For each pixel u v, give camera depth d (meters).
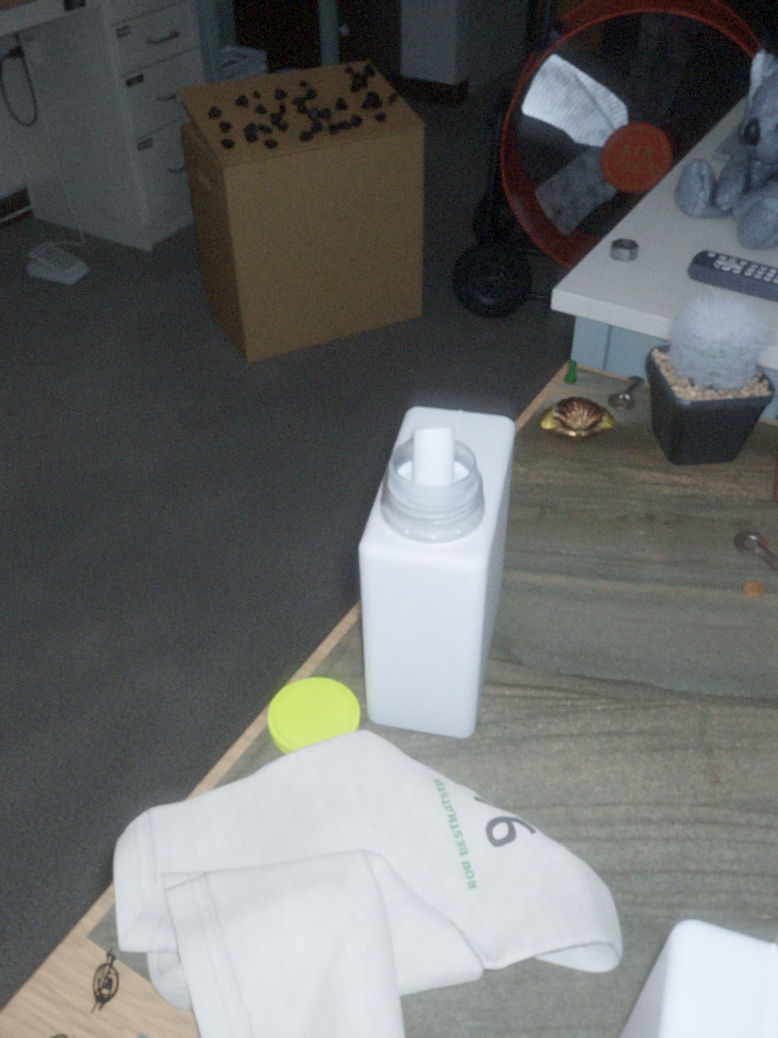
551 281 2.728
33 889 1.372
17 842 1.428
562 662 0.696
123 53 2.540
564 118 2.362
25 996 0.524
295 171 2.172
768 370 1.073
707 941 0.374
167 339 2.510
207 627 1.748
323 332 2.466
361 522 1.960
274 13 3.455
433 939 0.513
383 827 0.575
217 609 1.781
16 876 1.388
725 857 0.580
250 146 2.133
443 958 0.509
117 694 1.634
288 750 0.633
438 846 0.570
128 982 0.529
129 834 0.584
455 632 0.576
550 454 0.881
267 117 2.206
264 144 2.135
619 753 0.637
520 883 0.547
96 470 2.097
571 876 0.553
